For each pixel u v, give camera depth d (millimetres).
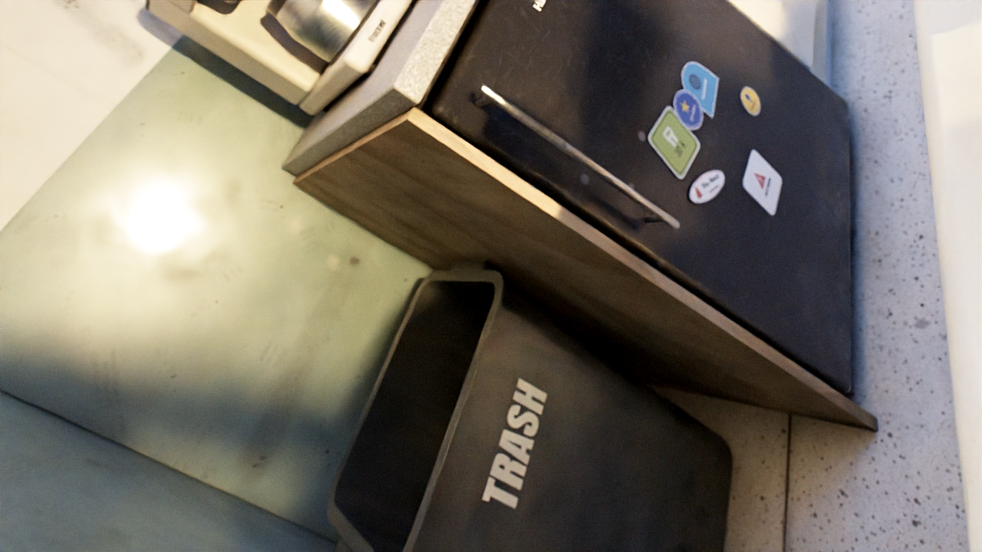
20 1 1010
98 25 1057
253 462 927
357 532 778
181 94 1083
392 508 921
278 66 968
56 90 986
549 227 734
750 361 824
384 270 1146
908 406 828
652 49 929
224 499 862
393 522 905
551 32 831
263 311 1015
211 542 672
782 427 947
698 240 819
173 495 763
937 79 300
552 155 747
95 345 885
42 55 996
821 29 1386
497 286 869
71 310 887
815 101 1114
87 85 1012
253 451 932
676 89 921
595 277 814
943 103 289
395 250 1172
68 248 913
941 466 760
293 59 984
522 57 785
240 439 930
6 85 954
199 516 736
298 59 988
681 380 1073
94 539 534
